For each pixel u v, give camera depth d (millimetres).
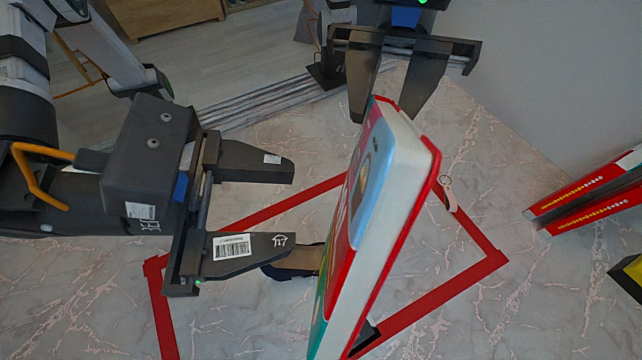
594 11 475
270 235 209
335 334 187
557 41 540
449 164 646
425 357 442
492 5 621
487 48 672
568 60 537
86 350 452
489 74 696
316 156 663
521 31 590
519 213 577
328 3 598
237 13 2652
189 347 453
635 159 408
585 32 497
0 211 167
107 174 126
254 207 590
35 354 450
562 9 513
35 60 233
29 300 494
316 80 764
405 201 131
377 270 154
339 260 166
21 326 472
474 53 235
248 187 618
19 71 217
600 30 478
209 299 492
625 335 456
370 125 185
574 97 553
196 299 492
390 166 121
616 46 468
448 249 537
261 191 612
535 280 504
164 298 494
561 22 522
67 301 493
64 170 189
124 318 477
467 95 773
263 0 2660
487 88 717
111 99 2012
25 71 221
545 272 512
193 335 462
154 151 144
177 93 2040
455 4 700
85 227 187
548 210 519
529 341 453
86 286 506
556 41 541
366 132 194
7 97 199
